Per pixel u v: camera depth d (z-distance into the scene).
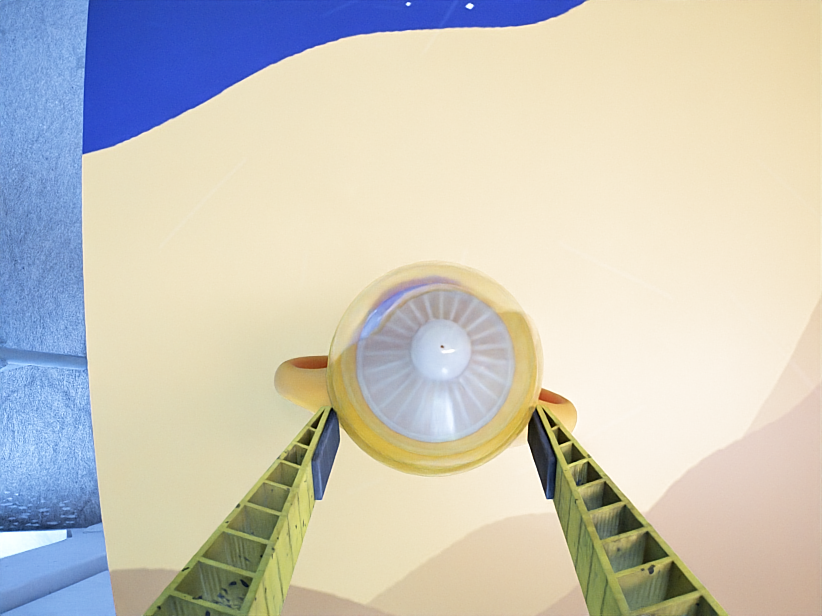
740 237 0.363
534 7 0.405
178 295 0.392
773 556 0.327
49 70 1.524
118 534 0.367
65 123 1.484
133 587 0.360
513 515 0.348
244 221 0.396
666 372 0.353
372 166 0.394
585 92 0.390
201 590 0.103
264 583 0.099
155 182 0.408
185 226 0.400
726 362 0.351
